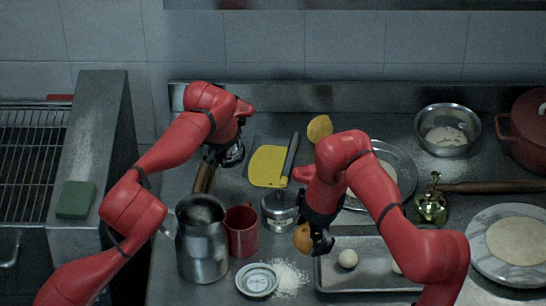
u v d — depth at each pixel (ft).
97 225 8.374
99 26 9.755
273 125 10.093
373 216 6.757
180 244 8.660
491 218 9.111
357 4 8.353
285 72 10.044
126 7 9.607
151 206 6.991
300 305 8.715
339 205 7.555
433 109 9.919
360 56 9.893
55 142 9.643
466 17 9.569
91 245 8.481
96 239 8.433
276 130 10.048
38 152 9.252
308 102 10.109
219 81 10.014
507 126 10.026
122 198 6.942
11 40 9.891
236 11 9.600
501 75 9.991
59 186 8.651
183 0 8.377
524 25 9.608
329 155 7.091
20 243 8.946
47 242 8.928
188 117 7.487
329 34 9.738
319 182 7.397
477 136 9.632
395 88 9.966
